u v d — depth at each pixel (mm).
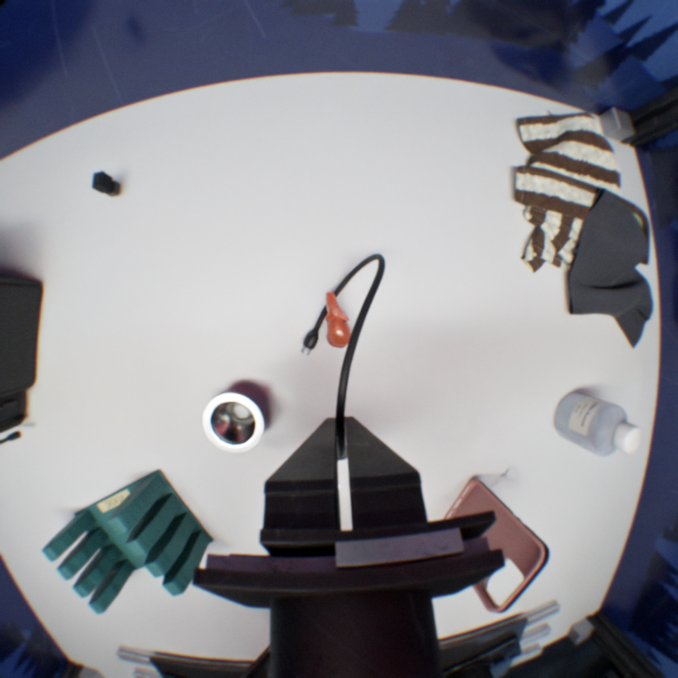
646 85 225
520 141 323
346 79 300
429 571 85
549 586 386
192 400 313
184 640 337
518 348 341
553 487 364
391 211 317
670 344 347
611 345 356
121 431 308
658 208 330
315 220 311
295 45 246
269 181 303
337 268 317
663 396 361
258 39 229
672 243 319
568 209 301
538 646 396
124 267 296
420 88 308
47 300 287
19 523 299
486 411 343
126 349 303
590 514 379
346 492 336
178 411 313
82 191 282
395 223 318
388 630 77
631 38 161
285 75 293
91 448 306
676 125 240
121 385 305
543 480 361
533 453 355
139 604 326
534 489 361
